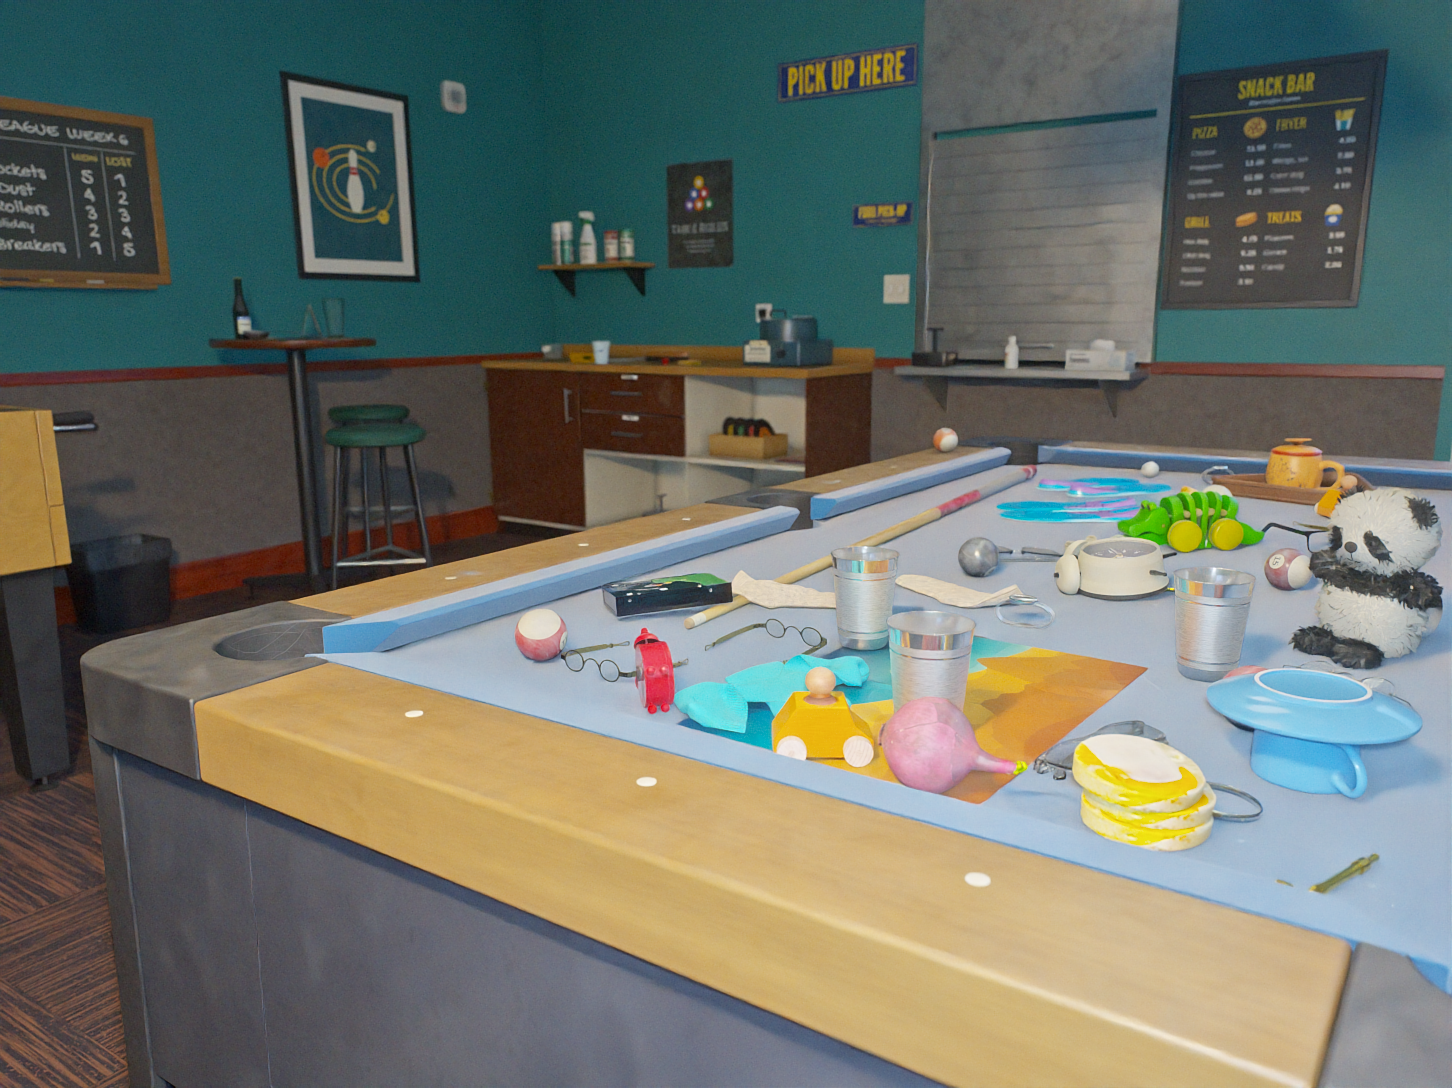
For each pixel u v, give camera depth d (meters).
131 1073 1.197
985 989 0.567
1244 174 4.113
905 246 4.916
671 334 5.724
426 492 5.567
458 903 0.835
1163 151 4.208
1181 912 0.620
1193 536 1.724
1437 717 1.035
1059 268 4.511
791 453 5.228
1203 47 4.128
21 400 4.027
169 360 4.442
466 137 5.529
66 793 2.731
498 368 5.631
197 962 1.082
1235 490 2.251
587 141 5.819
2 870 2.358
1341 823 0.823
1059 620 1.361
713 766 0.820
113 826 1.125
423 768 0.821
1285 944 0.589
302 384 4.355
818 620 1.367
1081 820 0.828
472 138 5.560
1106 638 1.285
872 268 5.023
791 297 5.286
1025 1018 0.557
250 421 4.752
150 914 1.121
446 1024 0.869
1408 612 1.166
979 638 1.284
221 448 4.659
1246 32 4.043
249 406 4.741
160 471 4.462
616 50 5.616
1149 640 1.277
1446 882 0.740
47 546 2.604
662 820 0.733
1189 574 1.164
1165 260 4.308
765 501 2.048
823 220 5.122
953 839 0.705
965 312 4.765
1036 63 4.415
